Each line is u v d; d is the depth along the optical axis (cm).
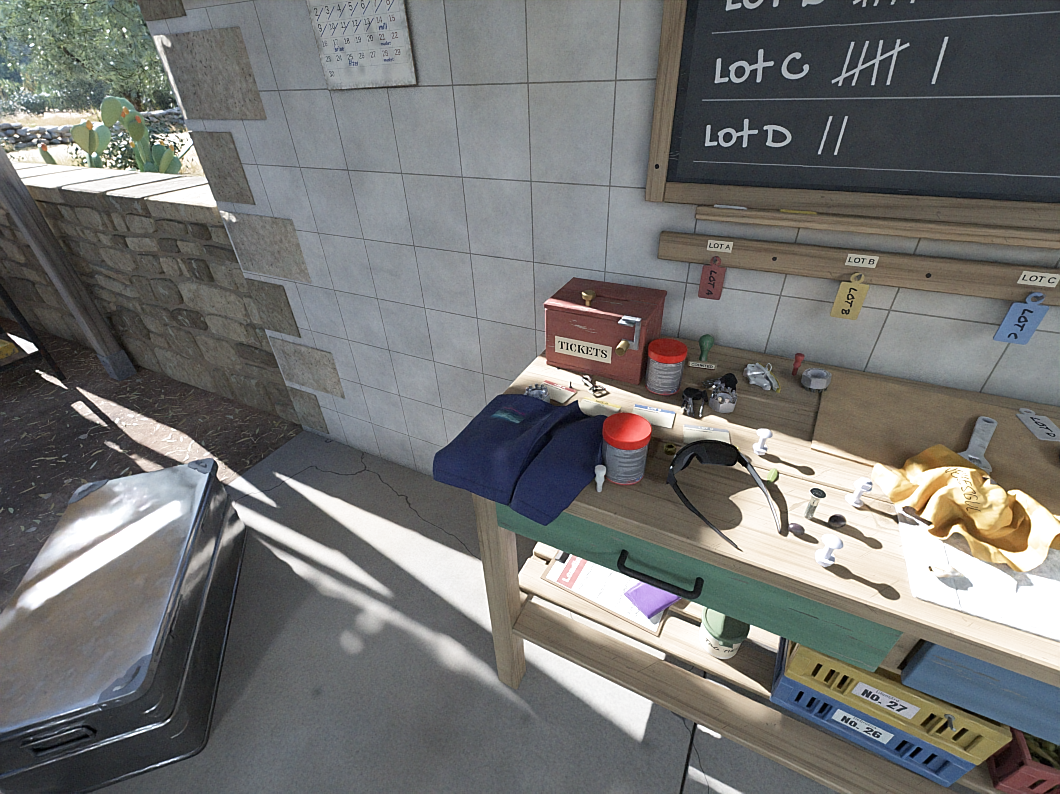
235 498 199.4
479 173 121.9
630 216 110.2
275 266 178.5
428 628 149.8
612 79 97.6
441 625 150.5
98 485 157.9
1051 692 57.0
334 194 147.7
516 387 103.9
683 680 105.3
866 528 69.8
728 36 84.0
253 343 220.1
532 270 129.6
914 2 72.2
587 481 76.5
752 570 66.5
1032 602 59.2
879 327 98.9
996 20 69.5
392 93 121.4
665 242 107.3
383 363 180.1
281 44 128.7
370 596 159.8
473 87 111.3
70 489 208.0
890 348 99.9
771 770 116.8
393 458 211.9
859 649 67.2
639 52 93.1
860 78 79.1
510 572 106.8
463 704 131.6
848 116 82.3
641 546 76.8
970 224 82.0
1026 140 74.3
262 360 220.9
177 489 155.3
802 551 67.0
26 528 190.5
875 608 60.4
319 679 138.5
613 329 98.3
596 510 74.9
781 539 68.8
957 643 57.6
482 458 83.3
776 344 110.2
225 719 130.8
